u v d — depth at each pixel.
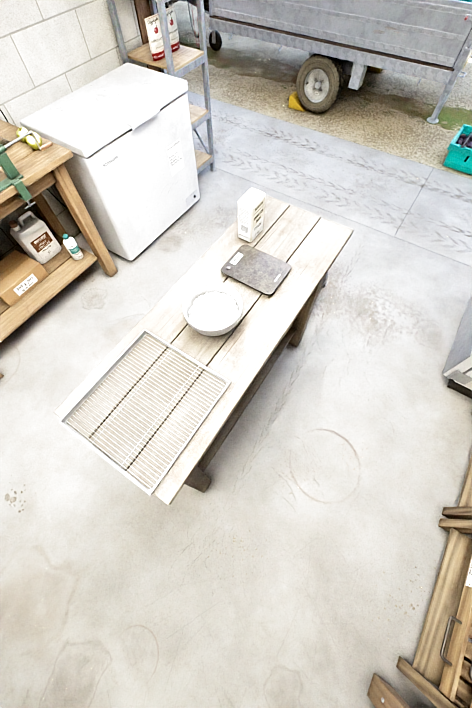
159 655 1.265
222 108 3.412
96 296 2.169
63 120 1.686
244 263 1.123
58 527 1.490
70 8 1.730
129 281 2.230
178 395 0.901
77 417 0.874
